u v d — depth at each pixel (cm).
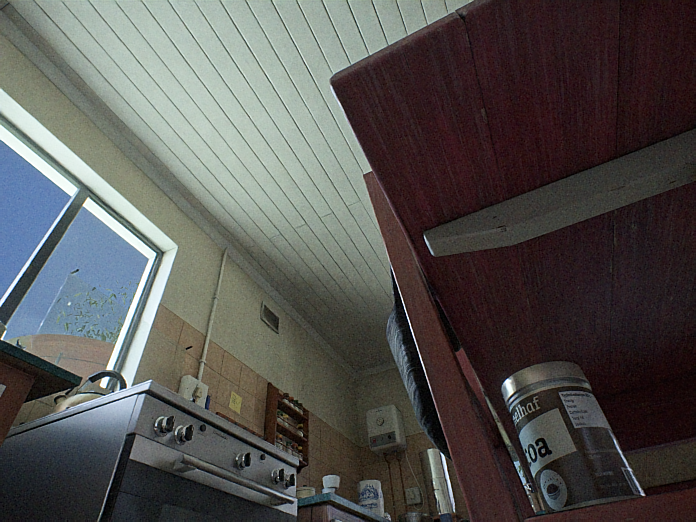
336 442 336.2
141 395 92.7
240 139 225.4
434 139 35.8
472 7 29.0
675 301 57.2
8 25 176.6
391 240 56.5
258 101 210.7
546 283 52.0
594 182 37.8
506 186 40.2
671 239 47.7
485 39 30.1
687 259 50.6
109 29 182.0
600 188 37.1
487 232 39.8
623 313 58.5
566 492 33.1
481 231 40.1
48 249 171.6
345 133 227.6
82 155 193.9
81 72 194.0
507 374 69.6
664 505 27.6
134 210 215.2
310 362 344.5
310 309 342.2
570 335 61.8
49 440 97.1
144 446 86.7
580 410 36.3
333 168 243.6
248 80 202.7
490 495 32.7
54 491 85.6
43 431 100.3
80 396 125.8
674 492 28.0
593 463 33.2
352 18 186.2
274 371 286.1
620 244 47.6
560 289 53.1
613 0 28.8
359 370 424.1
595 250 48.1
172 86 202.1
